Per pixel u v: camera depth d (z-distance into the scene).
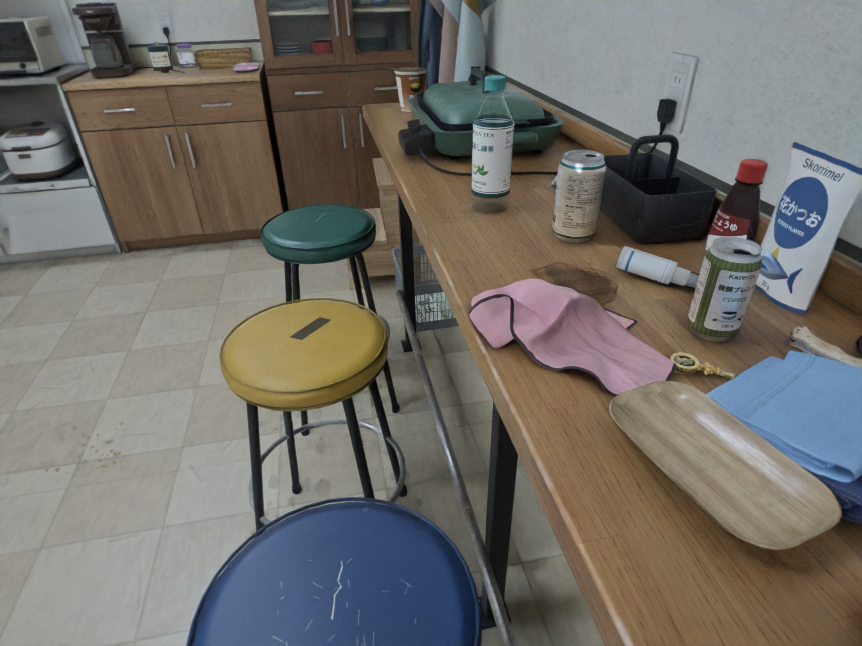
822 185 0.585
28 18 2.459
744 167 0.675
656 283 0.702
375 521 0.710
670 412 0.492
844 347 0.578
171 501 1.542
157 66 2.726
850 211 0.653
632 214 0.802
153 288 2.603
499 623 0.988
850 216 0.654
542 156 1.187
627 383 0.532
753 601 0.350
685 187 0.845
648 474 0.439
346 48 2.654
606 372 0.544
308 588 0.634
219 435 1.760
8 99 2.821
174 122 2.634
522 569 1.346
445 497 1.534
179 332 2.275
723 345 0.585
